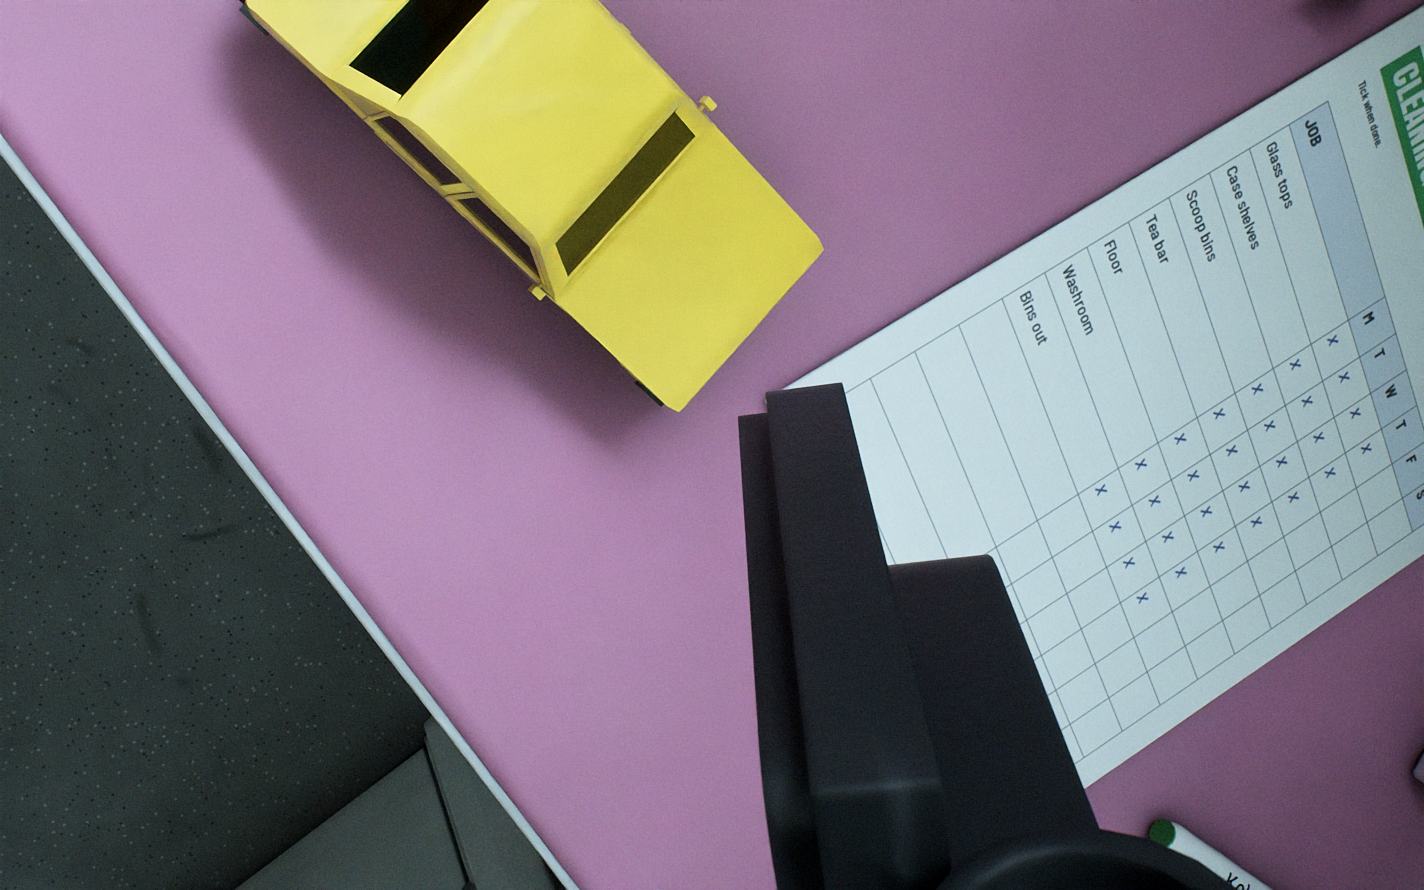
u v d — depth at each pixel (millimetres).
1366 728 387
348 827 1062
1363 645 381
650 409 304
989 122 316
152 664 1033
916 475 325
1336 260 351
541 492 300
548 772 313
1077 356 333
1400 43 345
